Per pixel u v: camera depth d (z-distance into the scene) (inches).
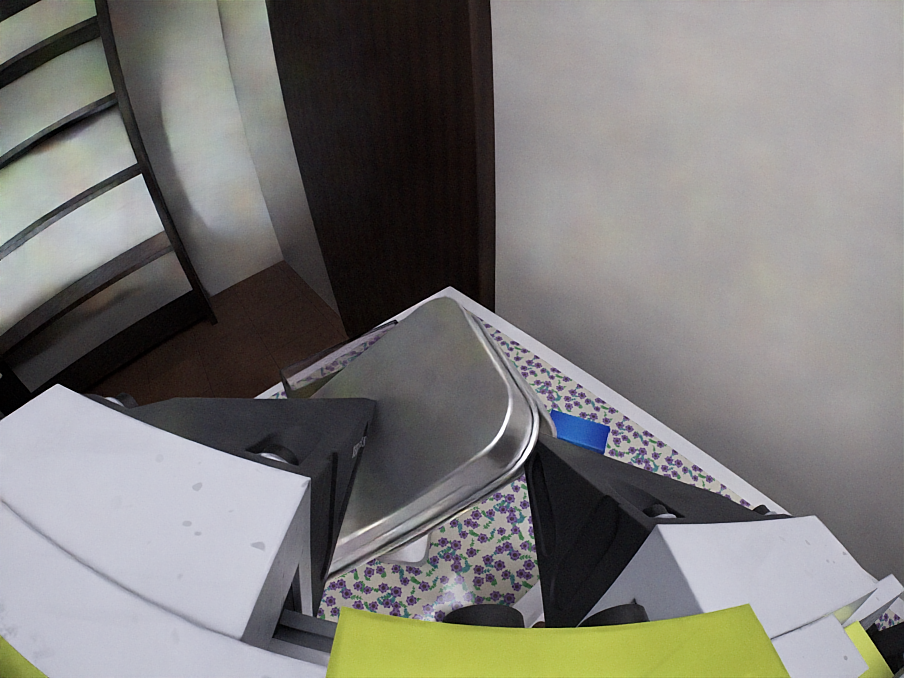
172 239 59.32
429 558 14.17
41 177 41.77
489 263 27.74
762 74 9.10
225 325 73.48
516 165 21.91
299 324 71.69
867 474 10.98
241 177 73.96
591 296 22.61
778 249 12.20
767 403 15.47
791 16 6.76
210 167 67.84
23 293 47.36
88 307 60.70
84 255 55.77
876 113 6.15
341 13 23.12
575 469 2.75
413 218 30.88
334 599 12.83
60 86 36.10
